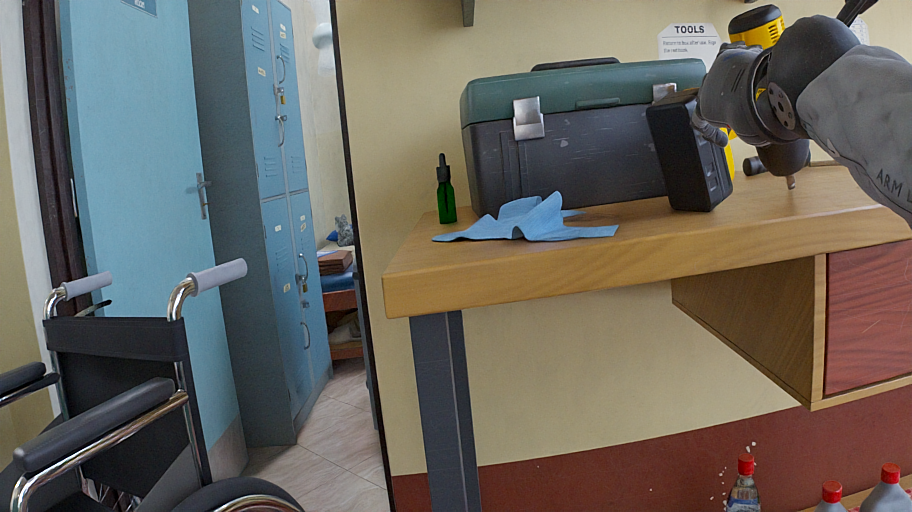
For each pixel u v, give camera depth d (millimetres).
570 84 824
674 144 650
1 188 1168
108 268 1463
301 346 2748
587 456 1226
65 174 1343
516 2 1099
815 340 600
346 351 3321
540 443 1223
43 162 1252
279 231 2583
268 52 2590
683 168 653
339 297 3269
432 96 1128
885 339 598
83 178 1374
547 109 826
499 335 1192
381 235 1168
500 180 839
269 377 2464
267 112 2531
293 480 2195
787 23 1087
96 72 1445
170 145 1915
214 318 2187
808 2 1079
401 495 1247
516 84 820
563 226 661
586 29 1103
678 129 634
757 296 741
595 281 564
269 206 2473
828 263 588
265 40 2554
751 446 1219
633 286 1172
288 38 2933
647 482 1234
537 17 1102
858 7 339
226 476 2105
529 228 623
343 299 3270
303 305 2826
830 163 971
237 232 2378
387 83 1126
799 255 557
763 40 664
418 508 1250
